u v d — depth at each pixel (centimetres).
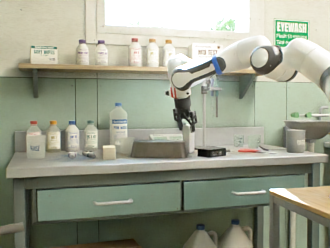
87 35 215.1
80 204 162.1
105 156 174.2
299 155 189.2
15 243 155.5
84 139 215.6
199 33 232.9
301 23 253.1
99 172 160.8
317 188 151.2
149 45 215.6
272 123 250.4
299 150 198.7
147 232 230.0
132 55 212.4
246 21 244.7
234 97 242.2
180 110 194.5
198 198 176.8
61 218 160.2
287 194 141.0
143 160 172.7
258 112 247.3
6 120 205.9
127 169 164.0
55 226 215.1
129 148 223.1
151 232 230.7
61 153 199.9
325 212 117.4
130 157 181.5
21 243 156.2
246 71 224.0
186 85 174.0
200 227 204.8
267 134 249.8
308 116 243.2
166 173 172.9
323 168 262.7
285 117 252.9
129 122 224.4
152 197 170.7
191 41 232.2
